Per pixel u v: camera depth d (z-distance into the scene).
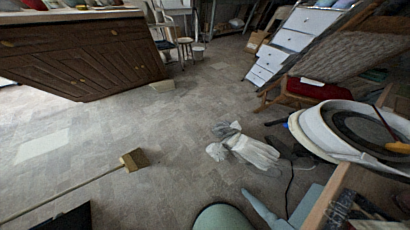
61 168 0.701
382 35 0.472
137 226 0.532
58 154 0.761
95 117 0.989
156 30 2.253
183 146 0.813
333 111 0.513
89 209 0.566
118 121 0.962
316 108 0.493
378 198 0.303
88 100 1.108
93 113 1.022
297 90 0.634
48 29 0.564
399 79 1.523
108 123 0.946
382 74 0.795
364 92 1.212
